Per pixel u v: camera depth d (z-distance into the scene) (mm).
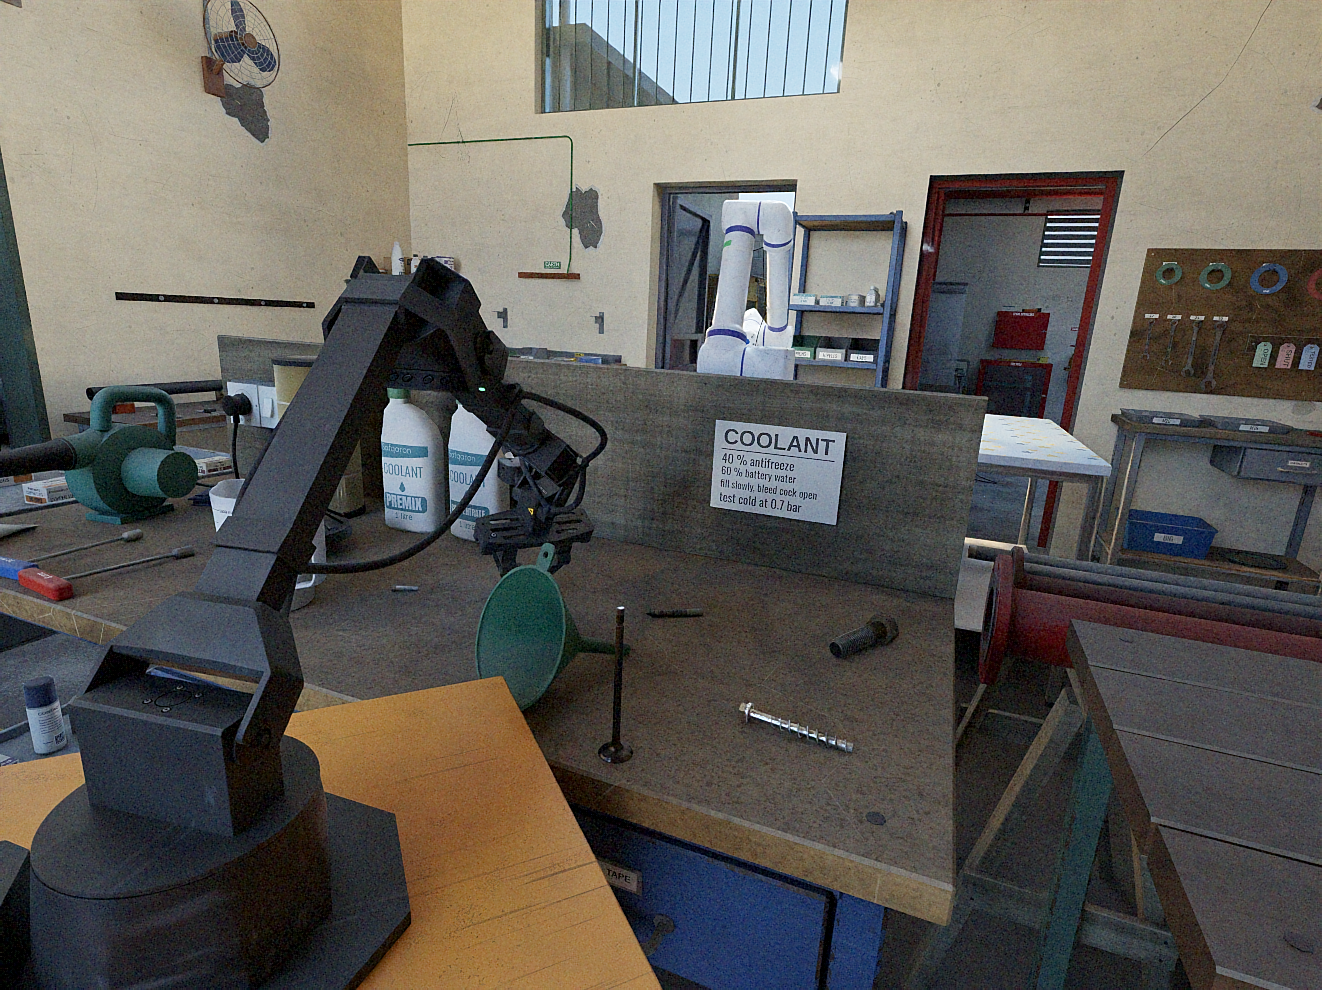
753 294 8502
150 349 3670
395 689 701
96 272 3393
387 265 4966
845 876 515
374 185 4891
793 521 1072
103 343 3463
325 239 4579
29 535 1086
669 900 616
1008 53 3635
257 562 376
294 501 393
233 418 1384
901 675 781
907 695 739
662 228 4694
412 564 1044
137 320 3593
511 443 718
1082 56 3522
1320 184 3288
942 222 7734
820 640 859
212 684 821
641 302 4695
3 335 3212
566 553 915
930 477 983
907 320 4094
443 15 4792
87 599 871
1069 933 998
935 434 968
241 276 4079
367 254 4918
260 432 1474
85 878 308
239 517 391
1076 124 3591
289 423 422
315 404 427
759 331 3083
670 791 570
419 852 439
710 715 683
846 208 4089
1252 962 439
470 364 504
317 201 4483
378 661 755
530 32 4584
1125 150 3538
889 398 981
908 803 570
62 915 306
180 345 3810
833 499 1033
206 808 335
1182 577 1493
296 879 354
